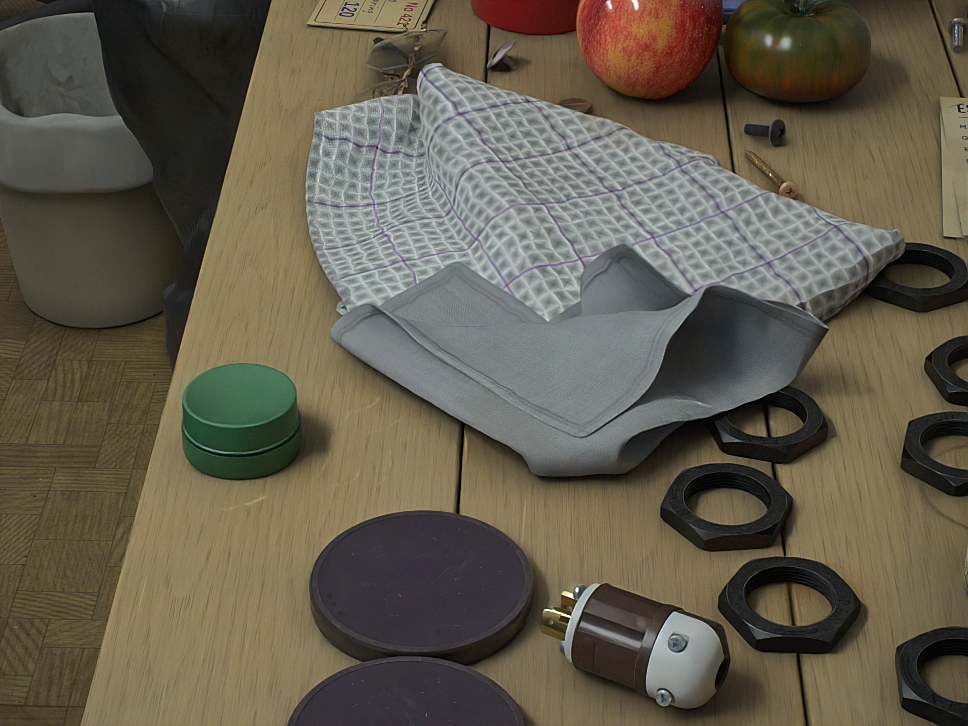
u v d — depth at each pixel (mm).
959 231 1062
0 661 1920
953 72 1215
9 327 2368
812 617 826
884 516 878
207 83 1709
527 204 1015
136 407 2243
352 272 1008
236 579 844
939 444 918
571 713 782
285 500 885
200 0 1653
